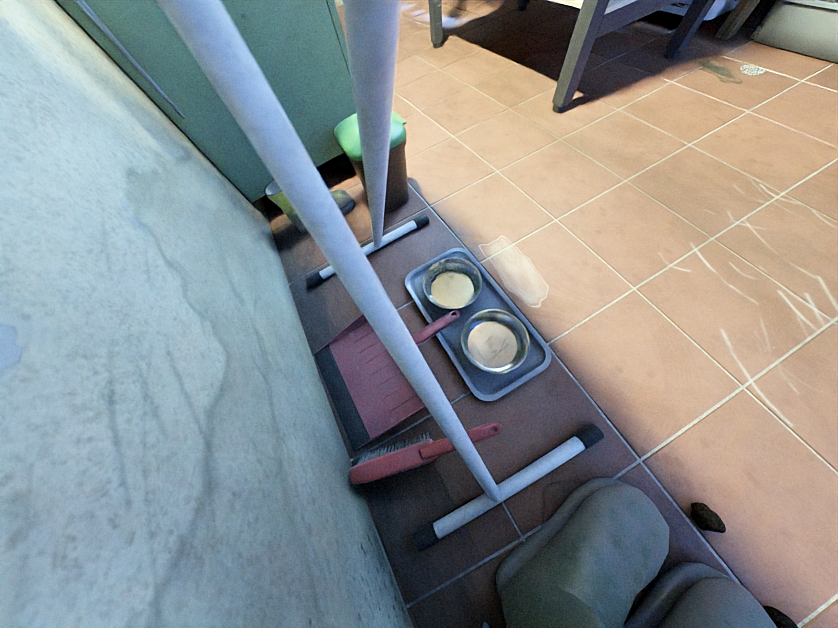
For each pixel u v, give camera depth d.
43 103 0.236
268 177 0.682
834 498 0.316
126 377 0.188
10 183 0.177
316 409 0.455
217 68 0.089
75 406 0.151
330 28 0.496
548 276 0.542
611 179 0.617
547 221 0.600
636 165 0.621
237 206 0.608
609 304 0.493
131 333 0.210
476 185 0.693
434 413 0.227
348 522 0.354
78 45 0.332
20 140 0.198
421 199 0.709
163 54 0.418
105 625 0.117
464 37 1.114
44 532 0.115
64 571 0.115
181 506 0.177
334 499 0.354
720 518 0.321
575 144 0.692
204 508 0.191
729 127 0.617
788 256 0.459
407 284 0.583
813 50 0.659
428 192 0.716
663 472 0.369
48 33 0.288
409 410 0.480
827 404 0.358
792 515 0.319
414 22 1.311
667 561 0.327
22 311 0.150
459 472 0.425
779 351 0.400
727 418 0.379
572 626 0.215
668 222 0.539
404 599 0.366
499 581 0.341
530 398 0.451
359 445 0.470
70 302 0.177
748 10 0.704
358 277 0.145
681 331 0.446
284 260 0.712
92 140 0.274
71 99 0.273
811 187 0.507
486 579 0.358
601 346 0.463
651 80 0.751
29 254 0.167
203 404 0.242
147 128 0.397
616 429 0.406
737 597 0.265
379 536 0.407
